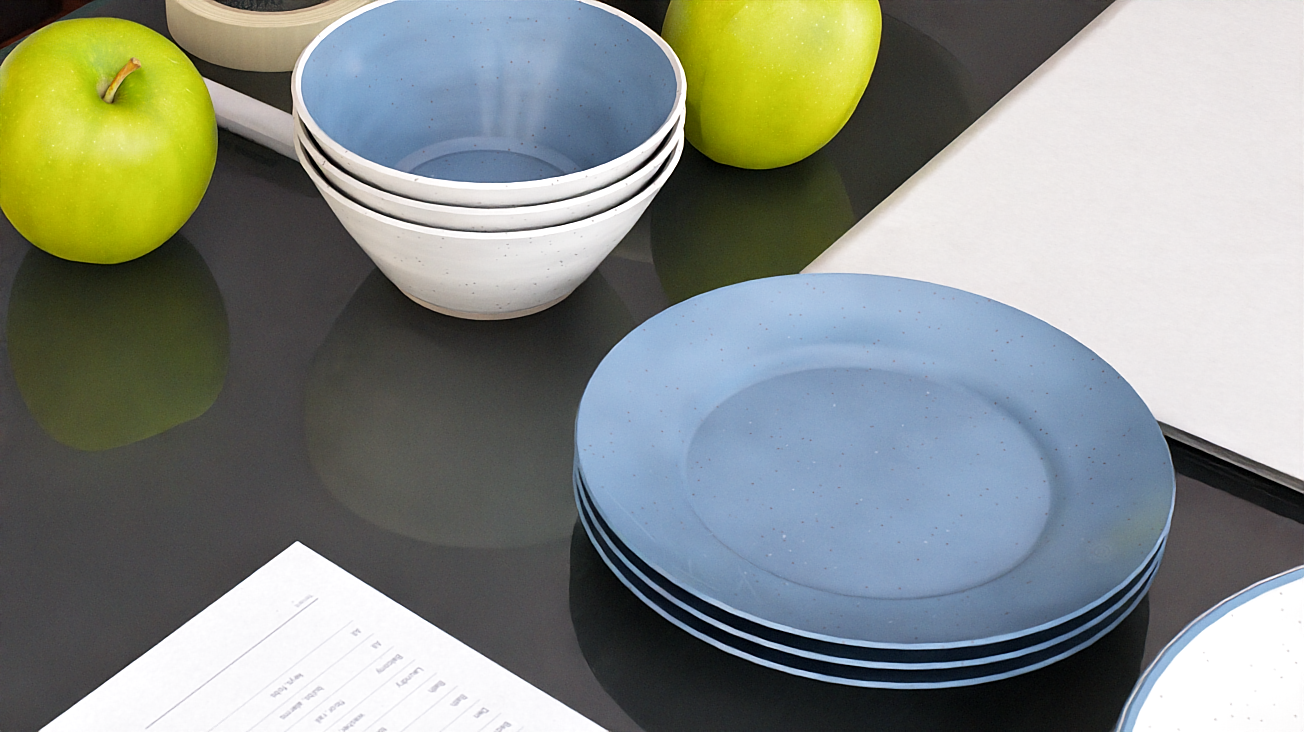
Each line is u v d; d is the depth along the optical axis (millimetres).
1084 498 874
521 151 1056
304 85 1000
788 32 1038
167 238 1041
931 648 806
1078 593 828
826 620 822
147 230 1020
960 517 877
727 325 953
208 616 876
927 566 858
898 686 816
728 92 1053
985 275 1014
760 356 945
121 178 995
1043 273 1014
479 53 1057
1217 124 1100
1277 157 1078
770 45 1040
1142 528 852
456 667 854
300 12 1166
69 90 993
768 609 825
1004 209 1051
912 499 886
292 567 895
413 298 1021
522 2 1053
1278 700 782
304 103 986
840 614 826
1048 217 1046
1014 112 1111
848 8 1044
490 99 1059
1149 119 1105
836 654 818
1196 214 1045
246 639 867
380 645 863
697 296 959
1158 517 855
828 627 817
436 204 949
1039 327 941
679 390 927
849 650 821
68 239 1018
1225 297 999
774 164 1081
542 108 1053
